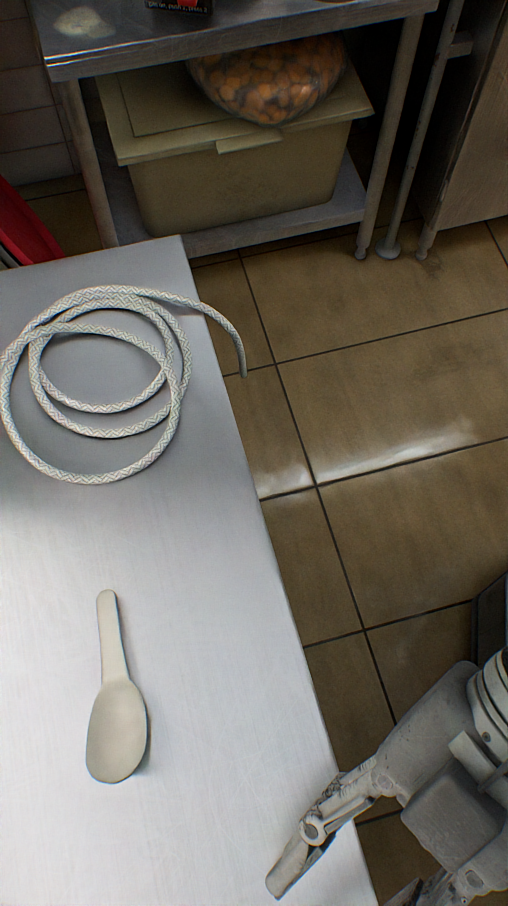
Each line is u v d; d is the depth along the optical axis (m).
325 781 0.520
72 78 1.068
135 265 0.703
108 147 1.608
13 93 1.552
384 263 1.684
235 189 1.428
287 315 1.624
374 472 1.470
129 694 0.537
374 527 1.423
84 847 0.503
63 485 0.610
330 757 0.526
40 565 0.582
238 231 1.517
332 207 1.544
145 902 0.490
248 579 0.579
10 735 0.531
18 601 0.570
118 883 0.494
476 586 1.377
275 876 0.397
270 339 1.598
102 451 0.623
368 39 1.640
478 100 1.254
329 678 1.307
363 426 1.512
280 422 1.515
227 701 0.541
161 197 1.393
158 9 1.038
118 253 0.709
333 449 1.490
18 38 1.451
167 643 0.558
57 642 0.558
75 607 0.569
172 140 1.273
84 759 0.525
